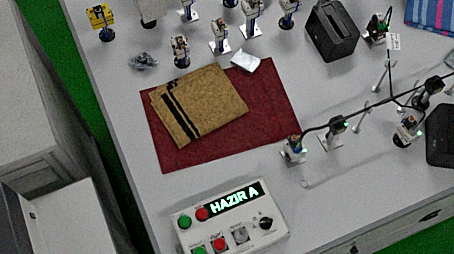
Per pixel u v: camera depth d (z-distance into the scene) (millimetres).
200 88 1173
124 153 1122
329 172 1101
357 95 1185
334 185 1088
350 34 1176
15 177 1066
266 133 1138
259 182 1024
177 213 998
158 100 1161
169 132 1131
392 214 1061
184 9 1259
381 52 1238
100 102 1179
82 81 2250
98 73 1213
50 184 1196
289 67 1220
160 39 1256
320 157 1117
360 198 1075
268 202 1007
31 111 1056
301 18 1283
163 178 1096
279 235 978
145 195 1079
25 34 1244
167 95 1165
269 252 1026
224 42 1245
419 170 1103
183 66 1214
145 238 1942
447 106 1091
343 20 1192
